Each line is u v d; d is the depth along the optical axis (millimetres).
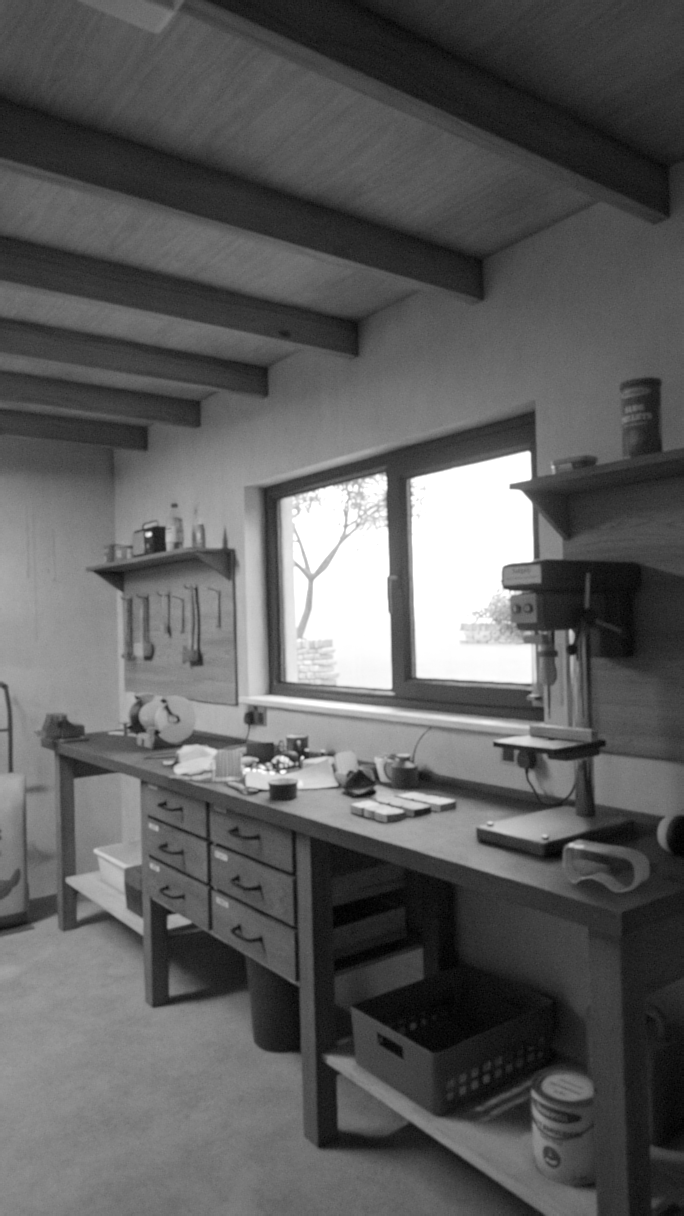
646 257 2027
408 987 2319
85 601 4640
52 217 2136
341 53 1401
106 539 4721
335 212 2139
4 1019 3047
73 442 4152
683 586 1941
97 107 1692
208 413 3839
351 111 1728
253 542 3613
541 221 2228
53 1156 2243
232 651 3651
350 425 2981
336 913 2771
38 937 3856
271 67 1585
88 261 2367
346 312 2842
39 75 1590
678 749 1956
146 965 3141
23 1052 2803
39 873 4452
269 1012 2751
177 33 1488
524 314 2334
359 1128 2331
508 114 1645
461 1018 2418
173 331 2979
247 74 1603
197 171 1908
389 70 1464
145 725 3559
